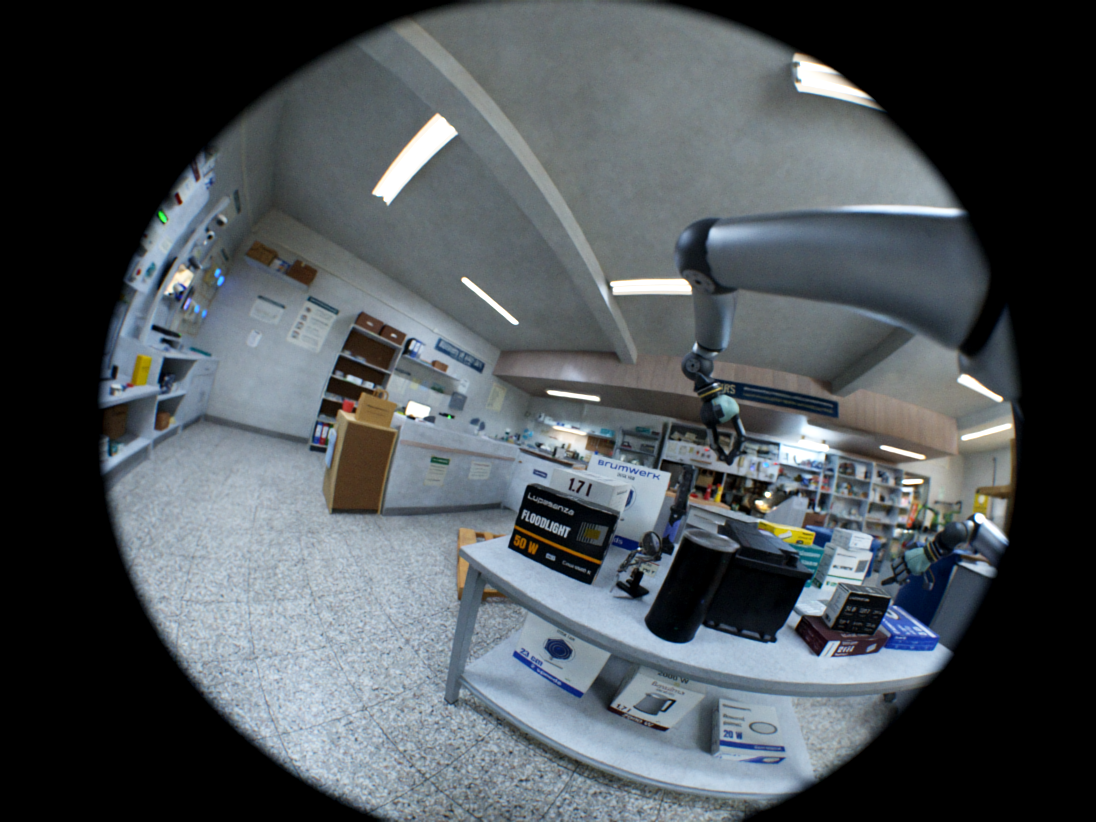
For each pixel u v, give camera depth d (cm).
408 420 162.6
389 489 154.5
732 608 27.2
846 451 249.3
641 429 442.1
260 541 51.4
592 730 25.0
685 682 30.2
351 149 52.1
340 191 90.8
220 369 91.6
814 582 40.3
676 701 26.8
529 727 24.9
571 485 55.6
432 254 202.9
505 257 200.0
